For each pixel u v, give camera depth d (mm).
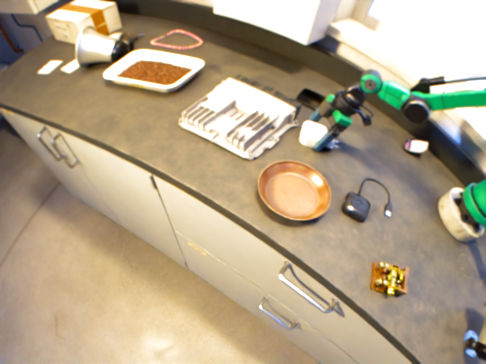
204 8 325
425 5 191
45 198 1137
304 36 311
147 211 734
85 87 362
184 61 377
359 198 444
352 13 287
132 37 351
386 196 477
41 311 1168
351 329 651
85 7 245
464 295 512
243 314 1339
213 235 637
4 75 297
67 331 1199
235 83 383
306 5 231
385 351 627
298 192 443
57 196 1152
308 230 451
